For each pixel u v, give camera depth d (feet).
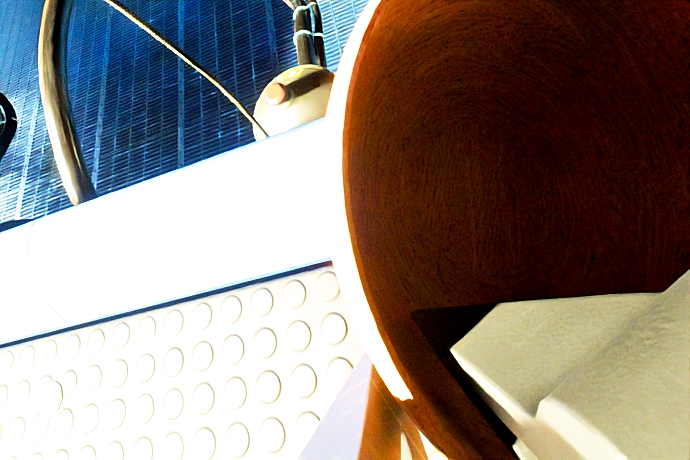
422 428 0.196
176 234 0.925
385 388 0.249
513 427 0.165
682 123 0.395
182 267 0.965
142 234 0.952
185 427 0.909
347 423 0.199
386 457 0.191
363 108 0.316
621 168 0.421
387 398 0.242
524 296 0.385
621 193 0.418
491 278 0.389
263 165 0.893
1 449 1.066
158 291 1.014
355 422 0.195
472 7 0.369
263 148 0.909
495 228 0.406
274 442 0.831
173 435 0.912
